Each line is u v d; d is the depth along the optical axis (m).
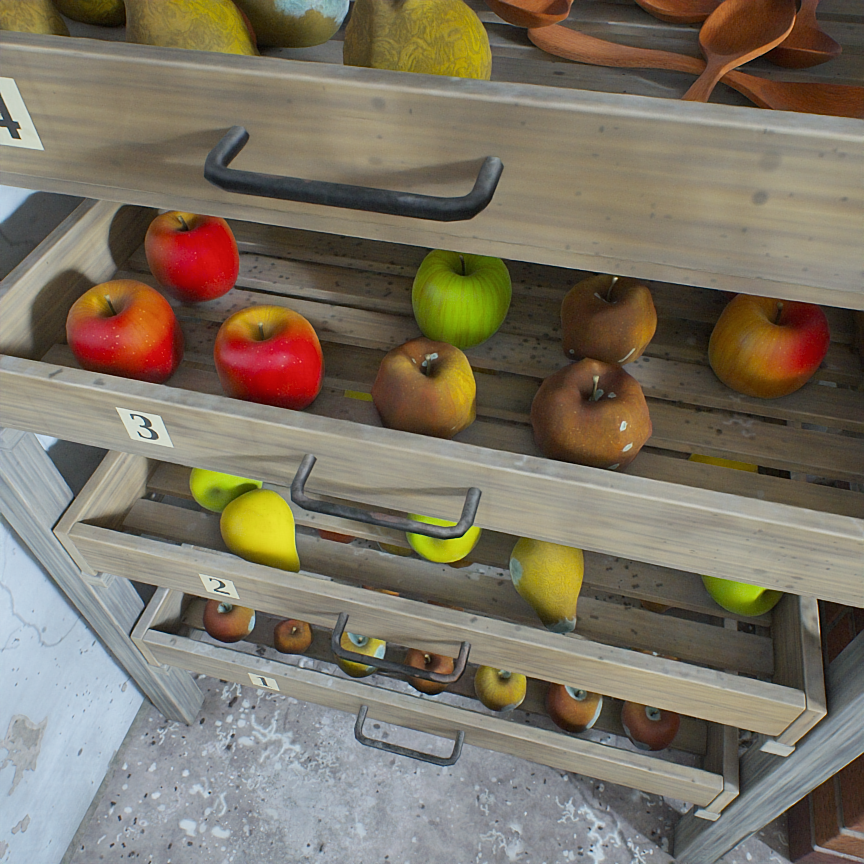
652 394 0.522
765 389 0.490
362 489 0.447
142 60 0.272
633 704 0.730
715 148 0.243
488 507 0.428
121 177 0.315
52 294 0.543
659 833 0.882
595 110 0.244
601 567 0.651
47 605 0.754
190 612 0.845
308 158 0.285
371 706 0.734
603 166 0.257
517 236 0.287
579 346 0.511
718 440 0.485
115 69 0.278
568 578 0.590
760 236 0.262
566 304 0.512
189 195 0.313
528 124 0.253
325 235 0.642
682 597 0.631
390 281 0.598
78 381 0.445
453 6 0.293
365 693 0.723
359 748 0.951
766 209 0.254
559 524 0.422
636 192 0.261
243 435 0.437
